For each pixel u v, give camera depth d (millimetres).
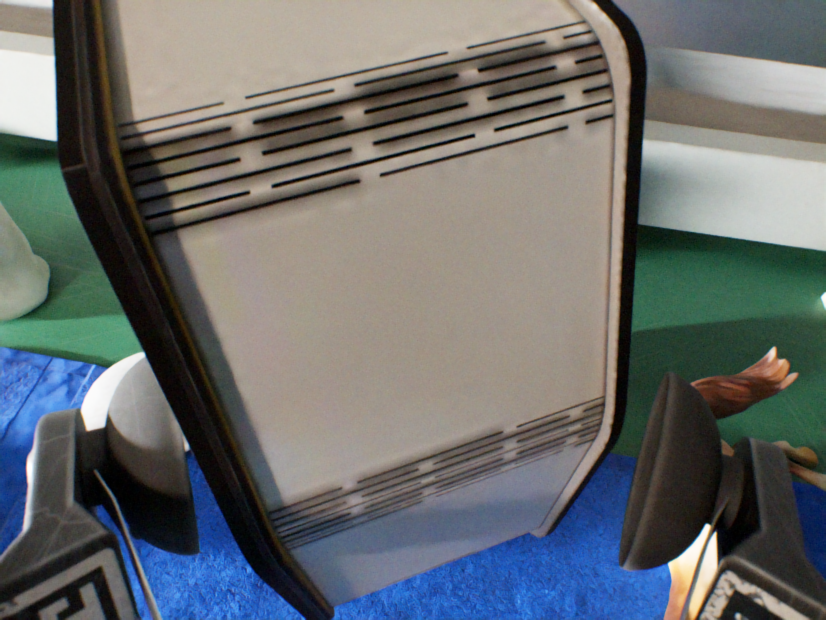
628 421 407
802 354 452
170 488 101
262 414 104
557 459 142
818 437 409
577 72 93
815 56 369
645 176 459
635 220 104
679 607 295
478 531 175
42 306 432
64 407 381
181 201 83
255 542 114
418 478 124
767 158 434
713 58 468
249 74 90
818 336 463
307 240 91
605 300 115
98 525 88
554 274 108
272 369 100
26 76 464
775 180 447
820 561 354
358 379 106
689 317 466
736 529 113
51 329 421
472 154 92
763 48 369
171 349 89
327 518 122
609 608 331
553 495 171
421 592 329
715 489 110
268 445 107
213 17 99
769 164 437
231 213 87
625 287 111
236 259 89
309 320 98
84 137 78
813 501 377
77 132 78
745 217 476
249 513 110
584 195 102
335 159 87
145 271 83
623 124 95
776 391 379
